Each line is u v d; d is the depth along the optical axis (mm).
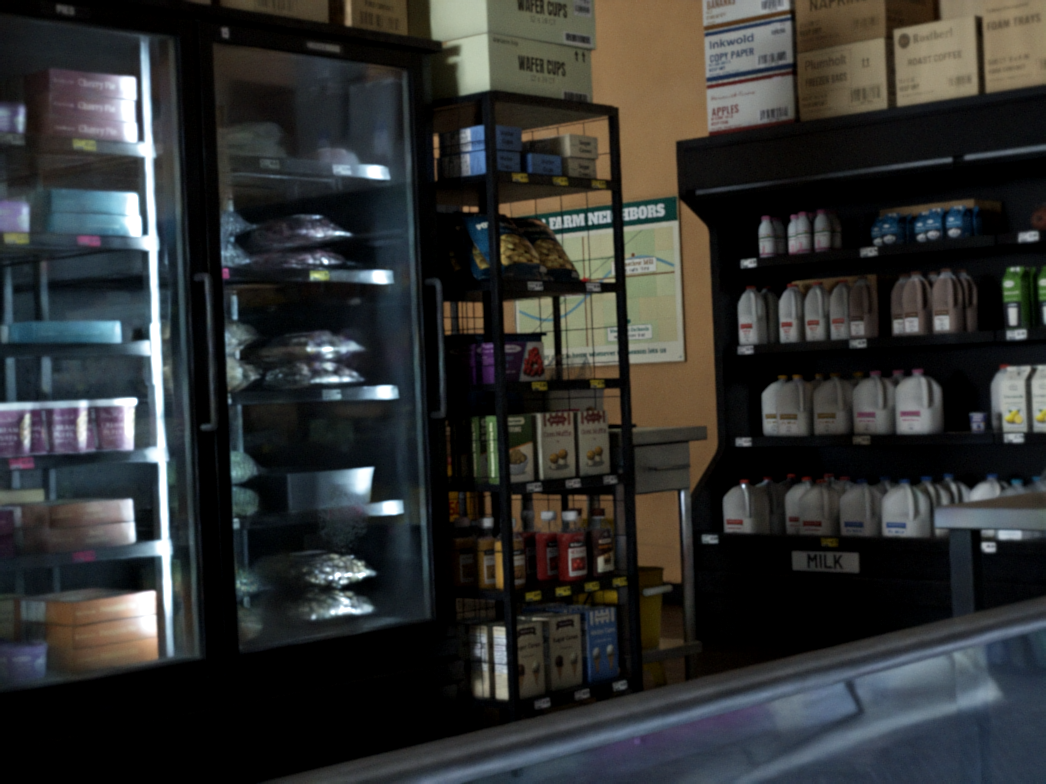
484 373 5147
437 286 4968
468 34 5163
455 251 5269
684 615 5818
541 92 5258
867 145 6936
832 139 7039
